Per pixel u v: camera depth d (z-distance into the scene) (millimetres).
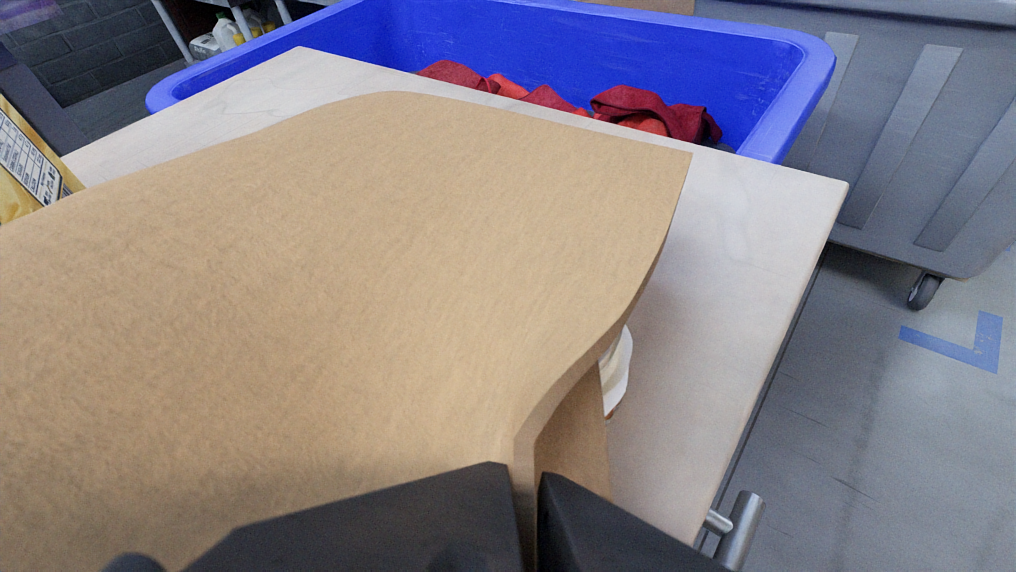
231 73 909
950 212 1051
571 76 987
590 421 117
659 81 886
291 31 972
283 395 97
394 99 185
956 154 978
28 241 89
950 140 968
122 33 2792
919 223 1110
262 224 118
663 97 900
